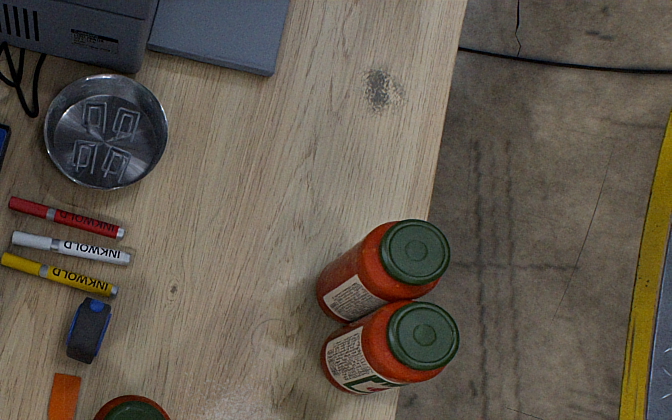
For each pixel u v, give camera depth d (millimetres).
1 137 837
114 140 839
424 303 639
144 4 733
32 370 793
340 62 875
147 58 875
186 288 814
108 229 812
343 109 862
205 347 800
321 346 801
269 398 788
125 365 795
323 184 842
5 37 854
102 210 834
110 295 800
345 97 865
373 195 839
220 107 862
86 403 786
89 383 790
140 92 828
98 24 784
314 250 825
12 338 801
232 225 831
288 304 811
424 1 893
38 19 803
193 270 819
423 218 833
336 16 888
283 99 864
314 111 861
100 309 740
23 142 851
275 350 800
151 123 843
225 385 791
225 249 824
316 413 785
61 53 856
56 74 870
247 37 867
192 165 846
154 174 844
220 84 868
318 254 824
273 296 813
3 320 805
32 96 864
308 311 809
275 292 814
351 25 886
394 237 653
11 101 862
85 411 784
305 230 830
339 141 853
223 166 846
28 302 810
